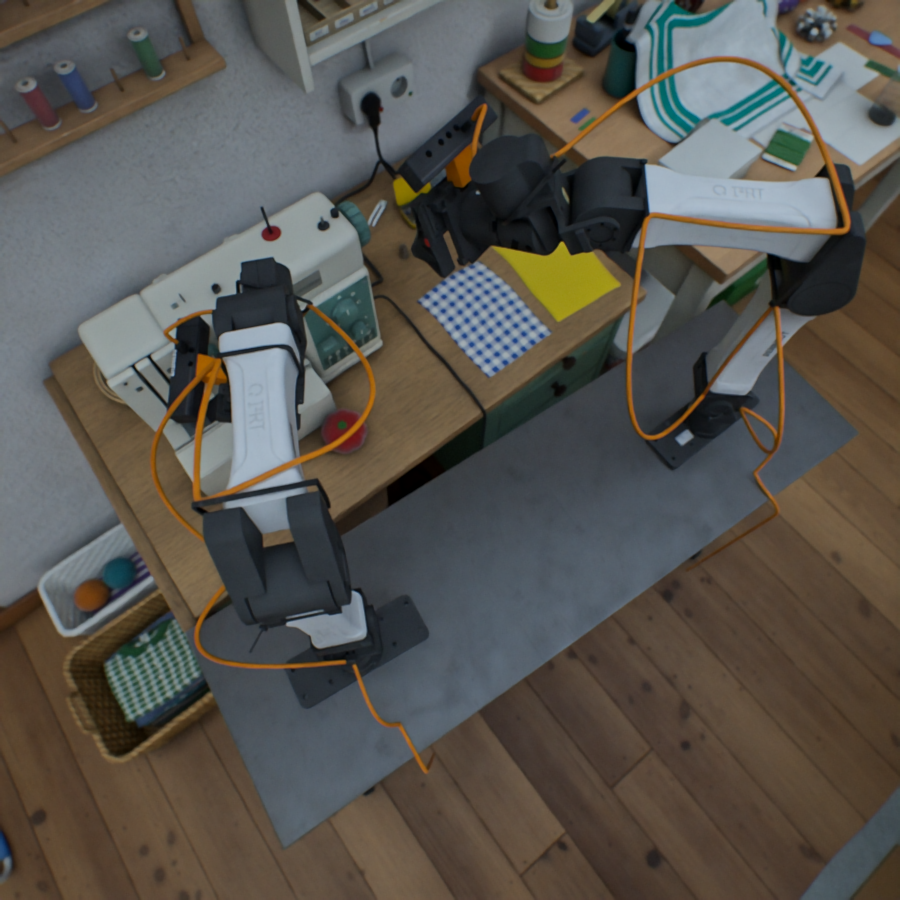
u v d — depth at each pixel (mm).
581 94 1186
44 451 1265
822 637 1586
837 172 587
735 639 1588
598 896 1369
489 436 1230
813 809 1429
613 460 975
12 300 979
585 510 942
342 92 1071
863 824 1415
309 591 501
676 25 1070
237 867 1403
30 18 676
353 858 1407
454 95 1261
